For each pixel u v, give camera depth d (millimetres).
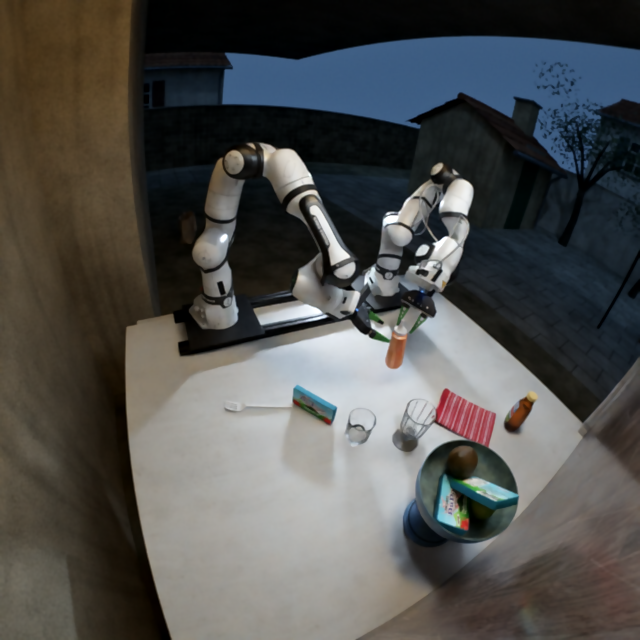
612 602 100
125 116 982
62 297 1159
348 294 872
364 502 737
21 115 653
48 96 736
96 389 1430
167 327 1197
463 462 580
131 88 1055
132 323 1595
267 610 481
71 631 362
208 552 572
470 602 308
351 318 928
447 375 1171
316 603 507
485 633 188
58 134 857
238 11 2564
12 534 366
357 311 925
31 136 767
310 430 912
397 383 1111
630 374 762
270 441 862
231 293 1131
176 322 1220
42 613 318
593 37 1298
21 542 382
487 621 212
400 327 974
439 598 435
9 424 522
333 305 879
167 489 681
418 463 847
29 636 252
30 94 685
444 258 916
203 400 943
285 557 595
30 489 512
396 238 1266
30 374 717
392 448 886
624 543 147
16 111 612
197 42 3912
